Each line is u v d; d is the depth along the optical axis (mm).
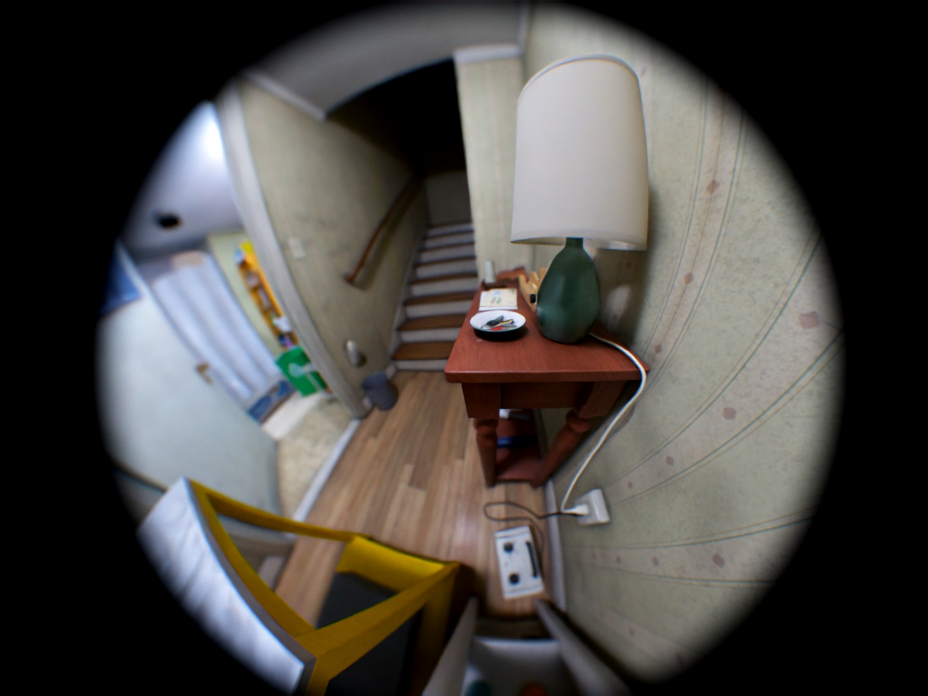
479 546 510
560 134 81
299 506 582
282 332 1702
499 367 225
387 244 1340
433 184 1874
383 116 751
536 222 148
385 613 94
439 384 1405
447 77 764
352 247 944
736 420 69
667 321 160
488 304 456
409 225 1682
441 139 1425
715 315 91
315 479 730
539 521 562
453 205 2072
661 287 161
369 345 1237
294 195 453
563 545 388
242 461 489
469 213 2135
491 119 442
